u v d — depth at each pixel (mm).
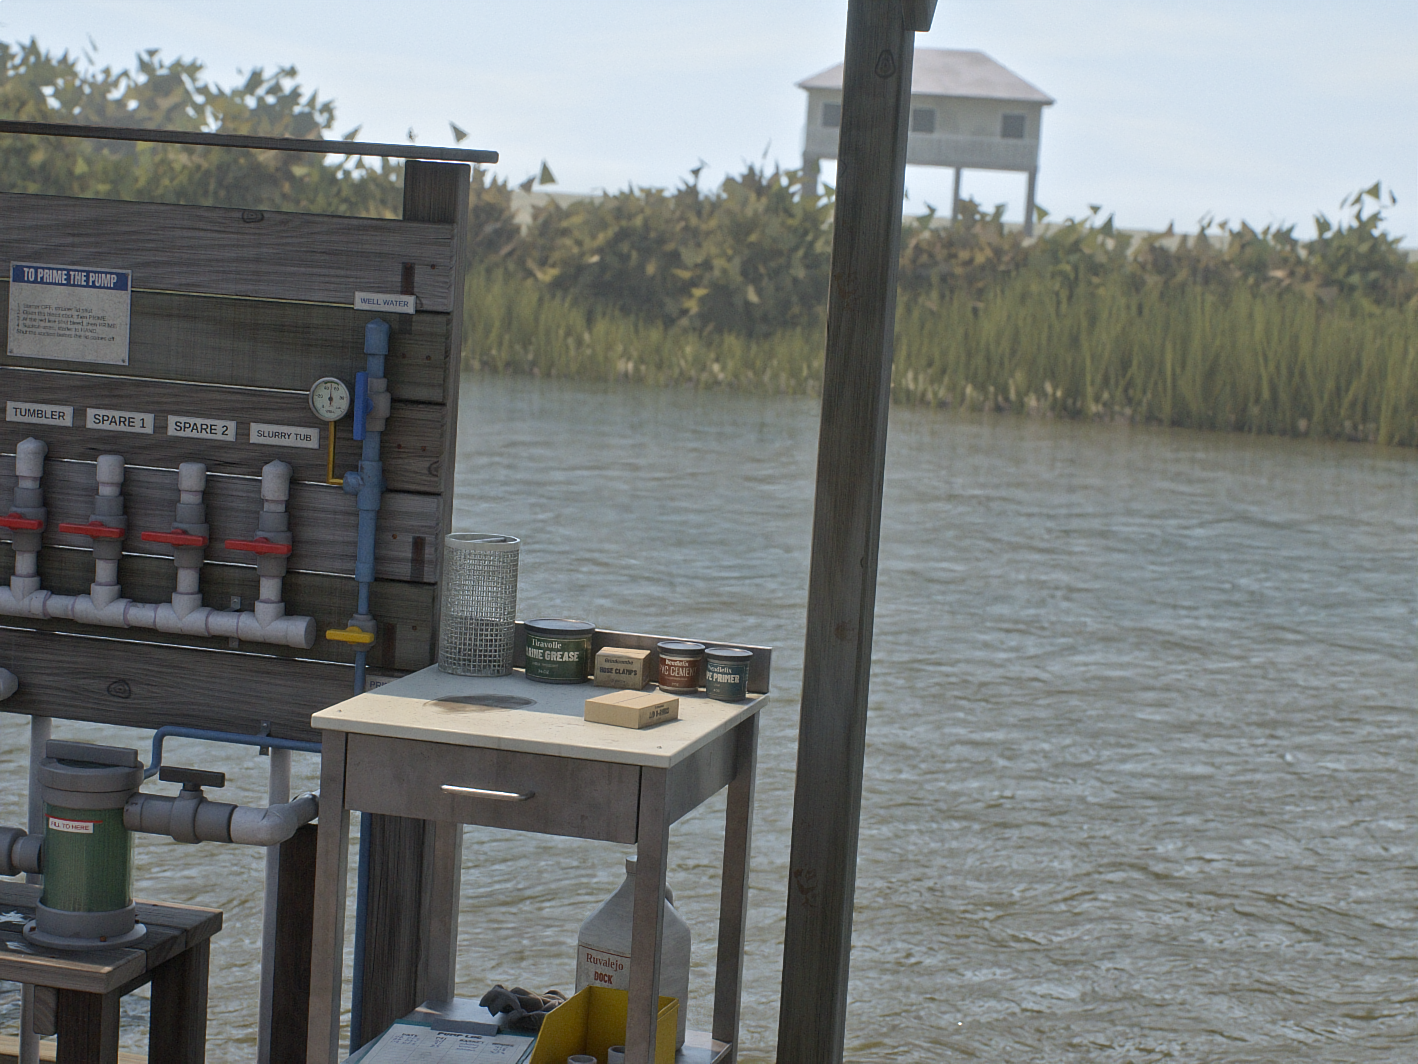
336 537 4694
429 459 4642
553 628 4533
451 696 4387
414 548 4663
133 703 4812
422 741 4166
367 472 4622
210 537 4749
